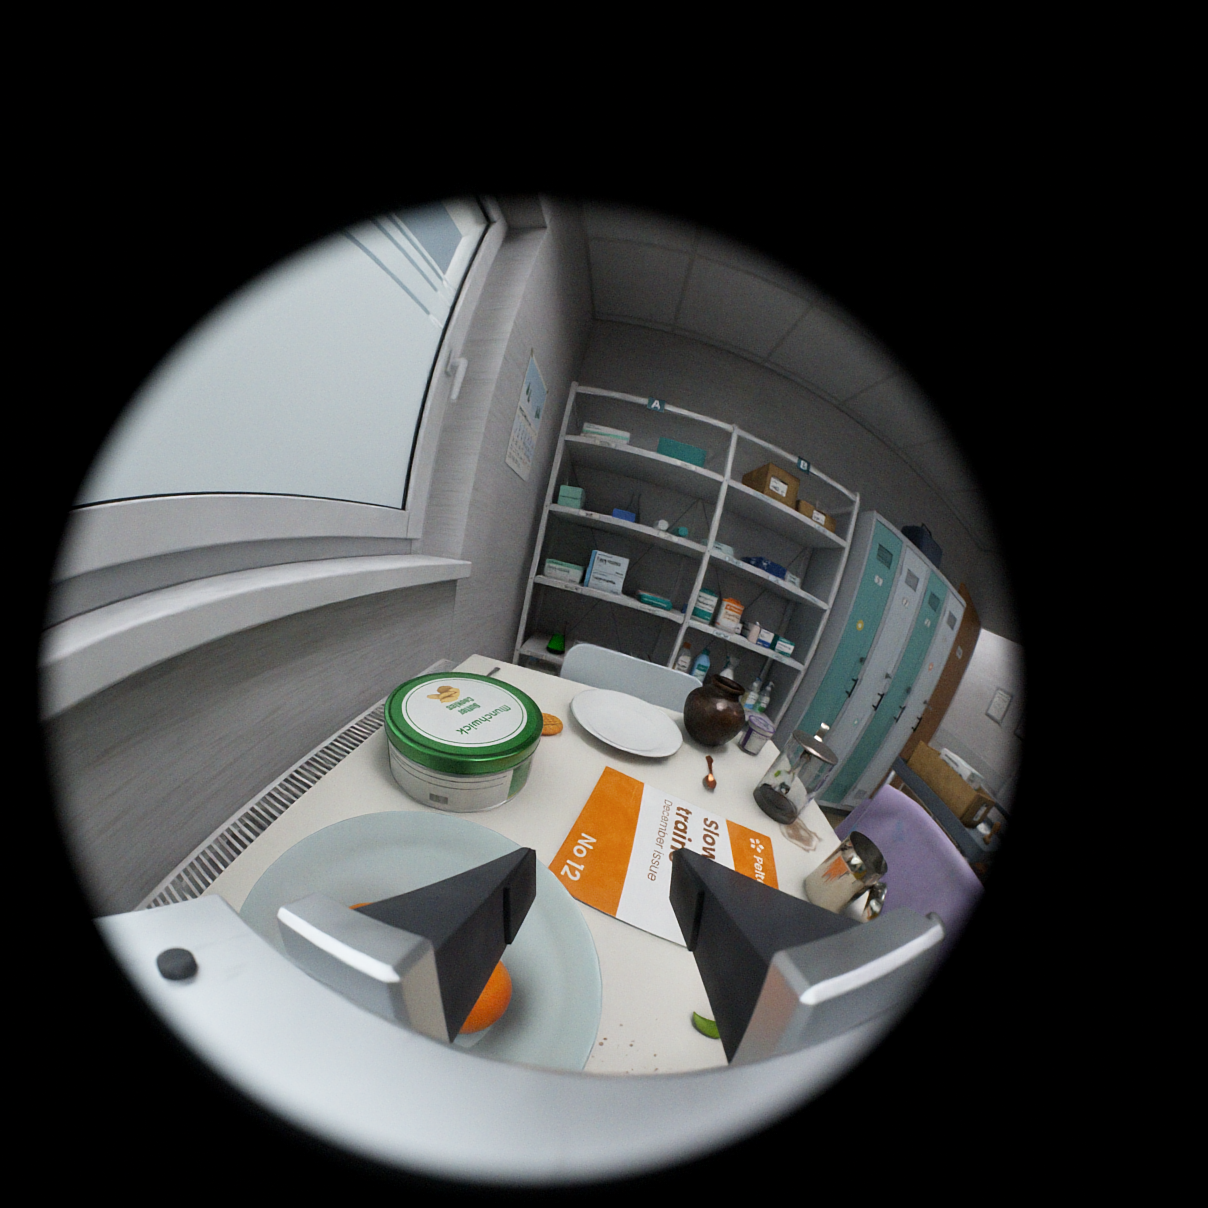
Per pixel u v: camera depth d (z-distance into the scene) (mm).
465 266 275
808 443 963
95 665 70
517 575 1376
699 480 1076
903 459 660
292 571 315
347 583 361
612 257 432
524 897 81
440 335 396
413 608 621
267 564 340
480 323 441
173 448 117
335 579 335
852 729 1147
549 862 262
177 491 152
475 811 298
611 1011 138
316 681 396
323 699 421
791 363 663
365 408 369
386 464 503
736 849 293
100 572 89
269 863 174
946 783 289
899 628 852
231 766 257
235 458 207
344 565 403
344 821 185
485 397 555
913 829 262
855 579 891
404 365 378
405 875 199
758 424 1030
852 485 957
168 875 133
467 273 290
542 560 1716
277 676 317
